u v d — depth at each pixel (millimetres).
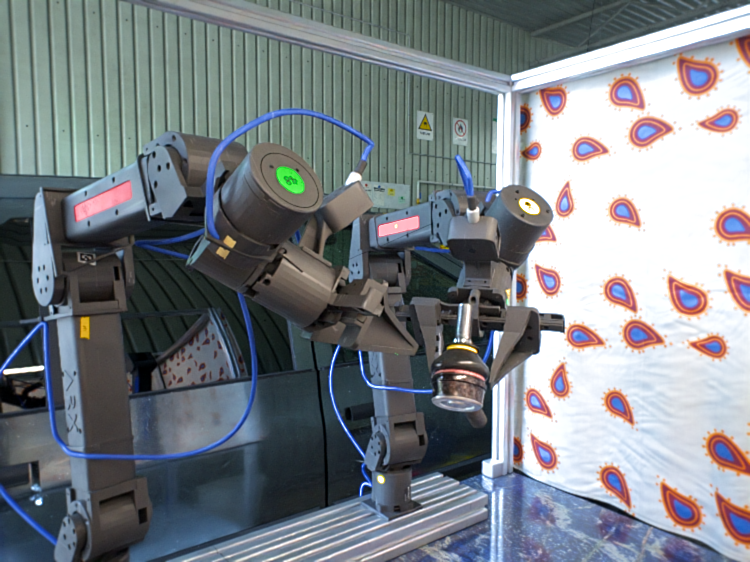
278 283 452
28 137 4163
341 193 481
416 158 6359
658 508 933
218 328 1695
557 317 572
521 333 547
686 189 881
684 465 904
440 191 705
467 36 6730
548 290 1080
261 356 1728
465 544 872
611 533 911
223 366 1713
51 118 4244
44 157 4227
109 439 618
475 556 839
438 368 518
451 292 591
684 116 880
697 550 866
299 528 835
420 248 881
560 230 1052
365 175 5956
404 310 620
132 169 509
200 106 4887
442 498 935
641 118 942
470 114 6826
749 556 832
